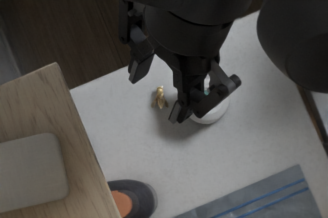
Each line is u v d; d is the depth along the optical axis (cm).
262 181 124.1
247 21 126.4
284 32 54.8
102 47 209.4
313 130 124.7
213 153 124.6
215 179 124.3
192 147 124.8
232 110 125.2
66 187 82.1
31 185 81.9
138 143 125.0
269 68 125.7
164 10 69.3
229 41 126.1
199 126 125.0
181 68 75.8
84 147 85.0
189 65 75.8
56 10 210.5
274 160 124.4
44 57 209.5
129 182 104.5
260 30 57.2
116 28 209.8
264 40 57.2
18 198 81.8
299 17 53.8
